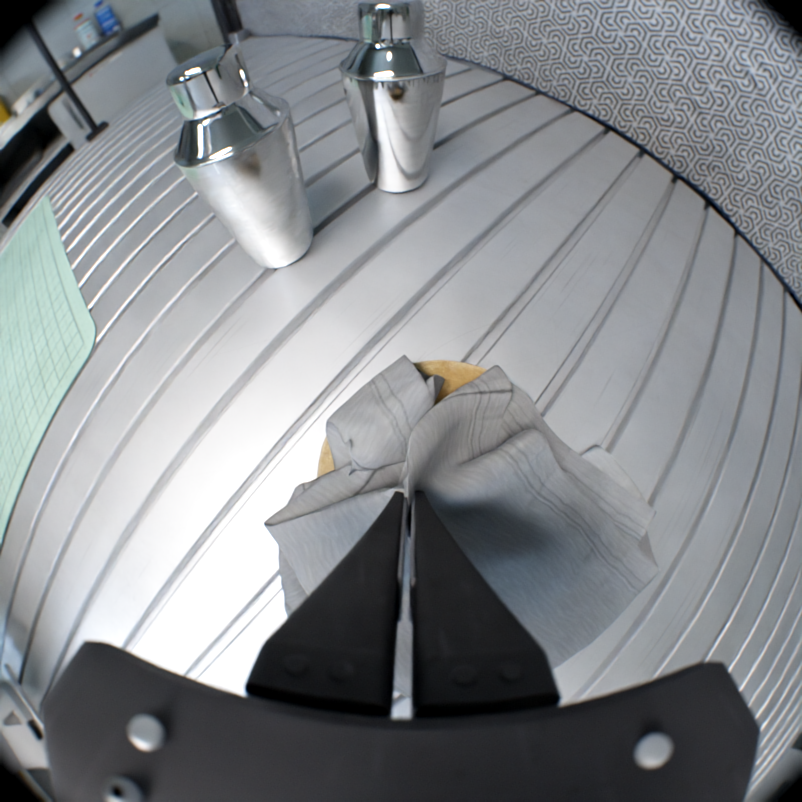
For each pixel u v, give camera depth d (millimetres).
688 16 95
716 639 174
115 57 444
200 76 90
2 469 210
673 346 235
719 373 230
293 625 61
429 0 264
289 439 233
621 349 234
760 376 229
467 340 236
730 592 182
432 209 267
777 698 128
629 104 265
